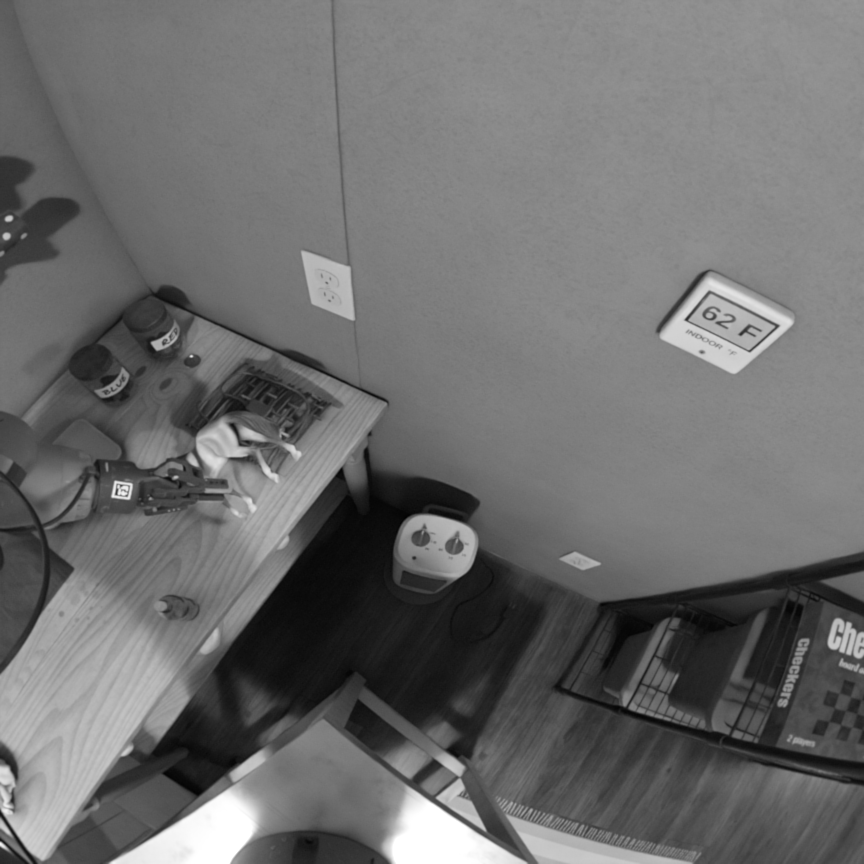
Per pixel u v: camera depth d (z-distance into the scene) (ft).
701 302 1.159
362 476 3.686
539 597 4.646
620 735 4.005
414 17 0.850
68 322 2.584
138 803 2.756
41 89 1.517
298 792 1.756
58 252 2.242
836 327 1.038
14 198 1.804
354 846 1.607
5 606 2.042
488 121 1.048
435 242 1.528
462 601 4.596
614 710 2.917
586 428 2.068
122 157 1.814
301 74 1.118
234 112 1.343
